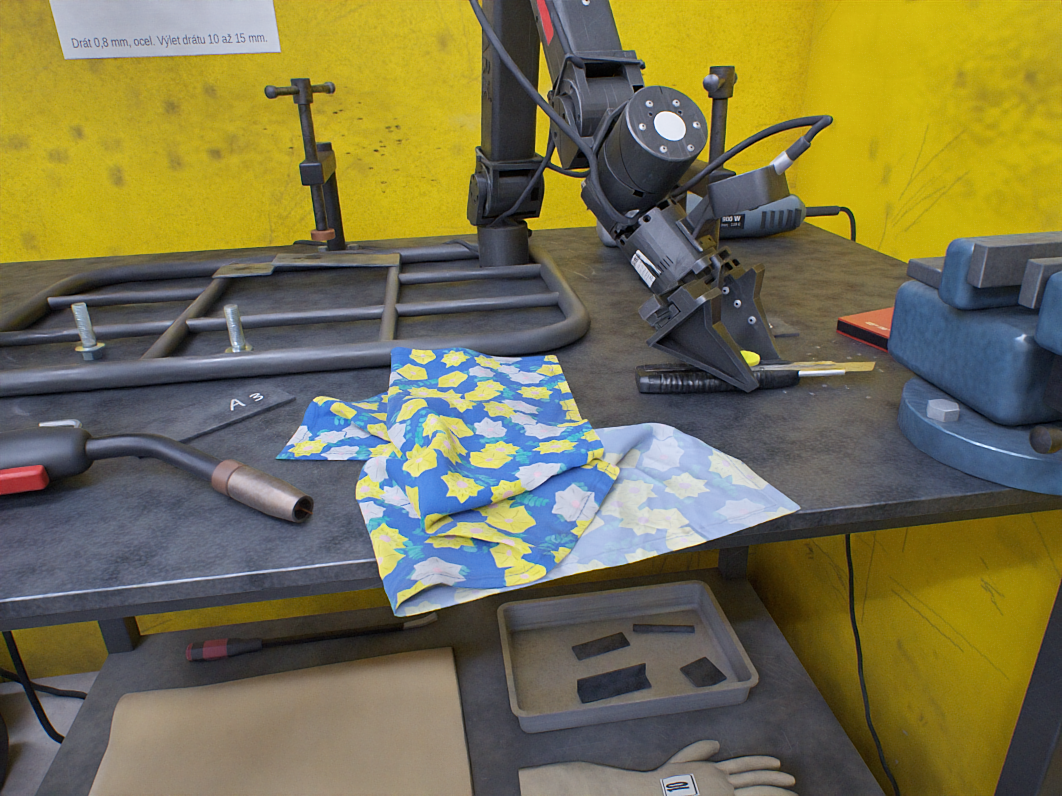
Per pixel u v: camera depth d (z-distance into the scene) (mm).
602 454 453
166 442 470
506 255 885
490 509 423
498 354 647
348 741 1048
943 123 915
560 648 1204
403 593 350
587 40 599
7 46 1053
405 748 1034
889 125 1021
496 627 1259
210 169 1154
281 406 574
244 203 1180
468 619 1279
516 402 545
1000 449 433
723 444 495
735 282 606
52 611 378
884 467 461
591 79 593
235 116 1129
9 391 599
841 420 521
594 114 583
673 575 1369
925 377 517
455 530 392
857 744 1252
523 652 1198
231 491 434
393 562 378
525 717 1025
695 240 561
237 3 1071
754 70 1209
